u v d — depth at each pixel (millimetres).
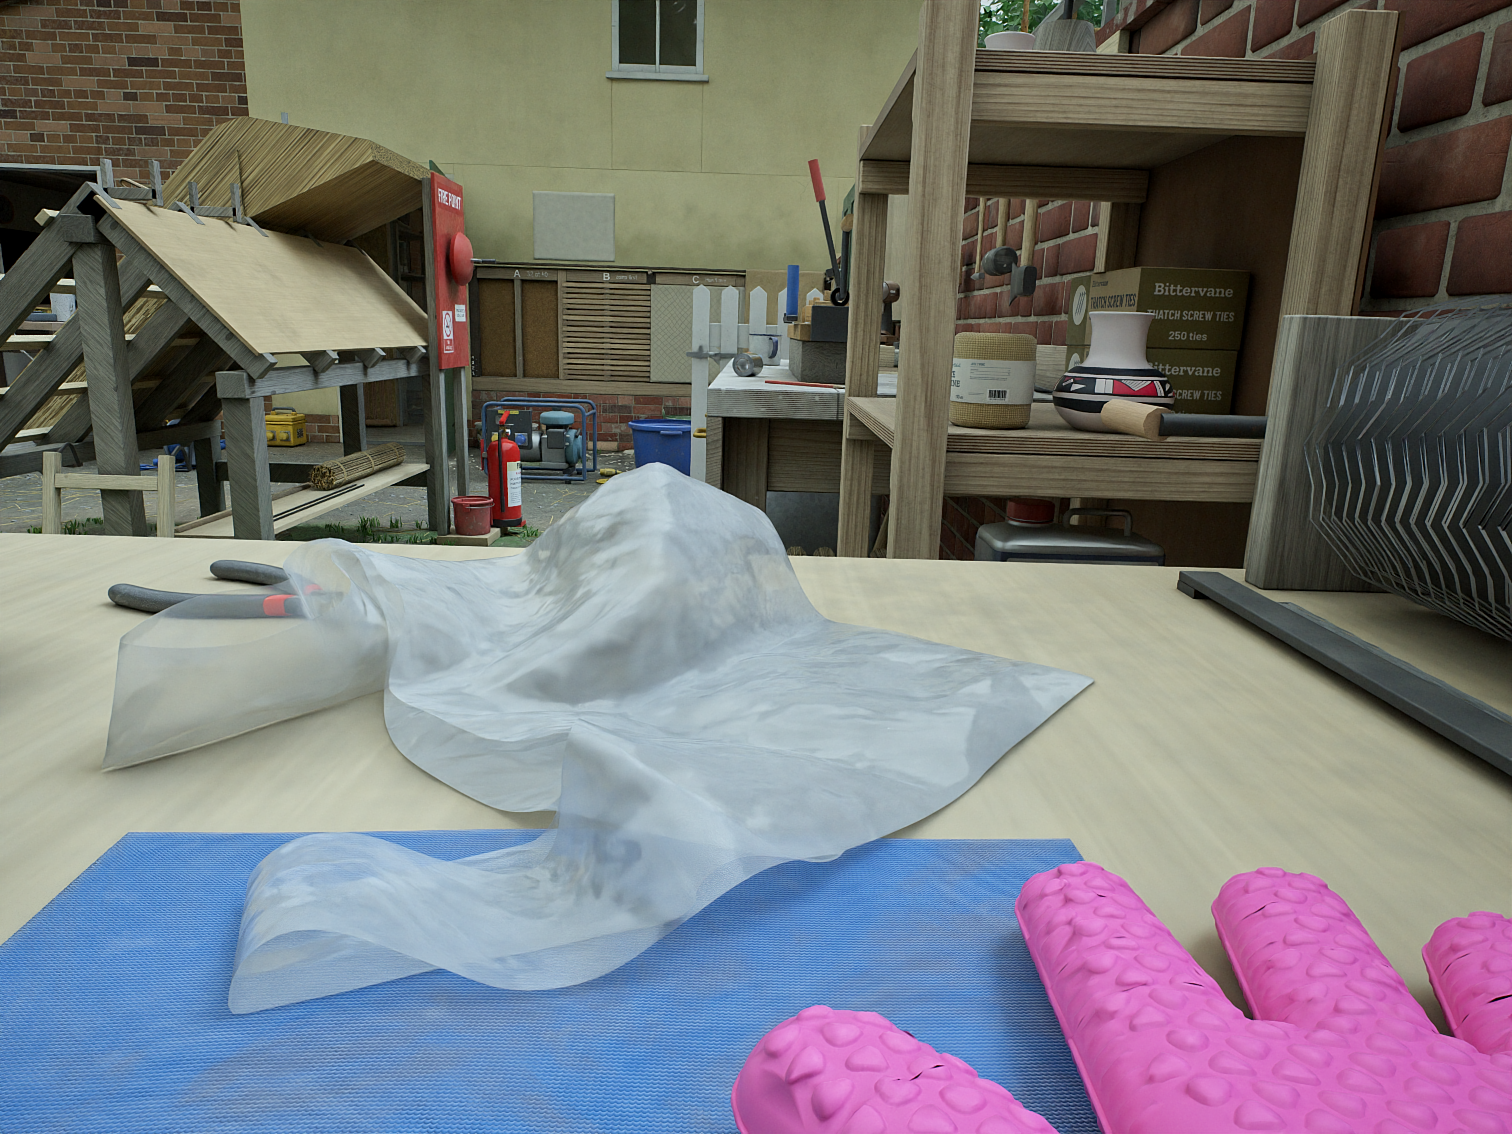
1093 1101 177
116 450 2835
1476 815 337
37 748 352
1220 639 529
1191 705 431
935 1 842
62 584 561
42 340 3131
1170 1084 165
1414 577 514
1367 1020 185
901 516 943
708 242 7438
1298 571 637
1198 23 1406
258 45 7102
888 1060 163
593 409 6430
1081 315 1252
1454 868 302
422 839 298
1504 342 488
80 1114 192
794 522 3456
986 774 356
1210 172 1198
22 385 3195
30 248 2701
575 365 7652
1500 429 449
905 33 7124
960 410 1026
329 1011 223
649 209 7381
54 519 2829
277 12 7055
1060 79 898
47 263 2711
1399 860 306
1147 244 1385
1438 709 401
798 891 277
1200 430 701
